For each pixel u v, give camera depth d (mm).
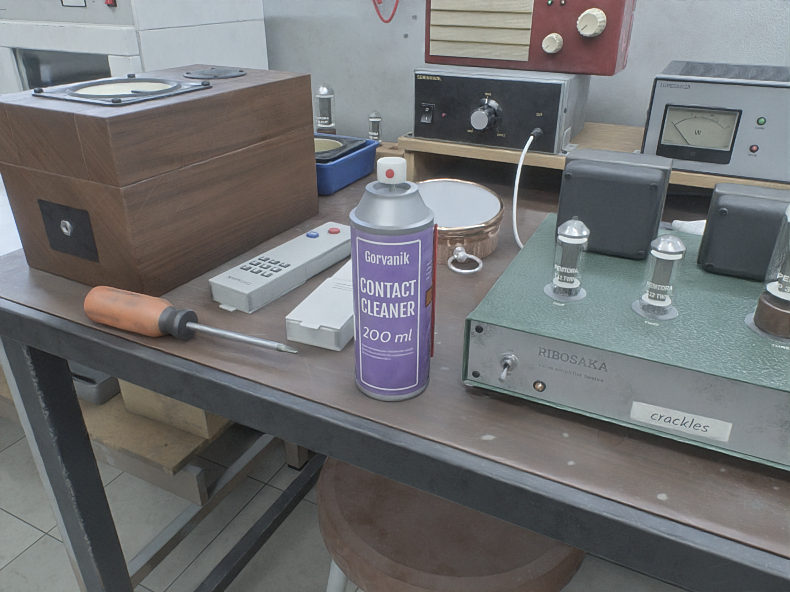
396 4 959
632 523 336
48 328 528
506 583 580
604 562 1261
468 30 788
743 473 369
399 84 1041
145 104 526
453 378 455
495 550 610
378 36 1023
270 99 640
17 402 815
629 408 388
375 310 399
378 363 417
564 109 723
